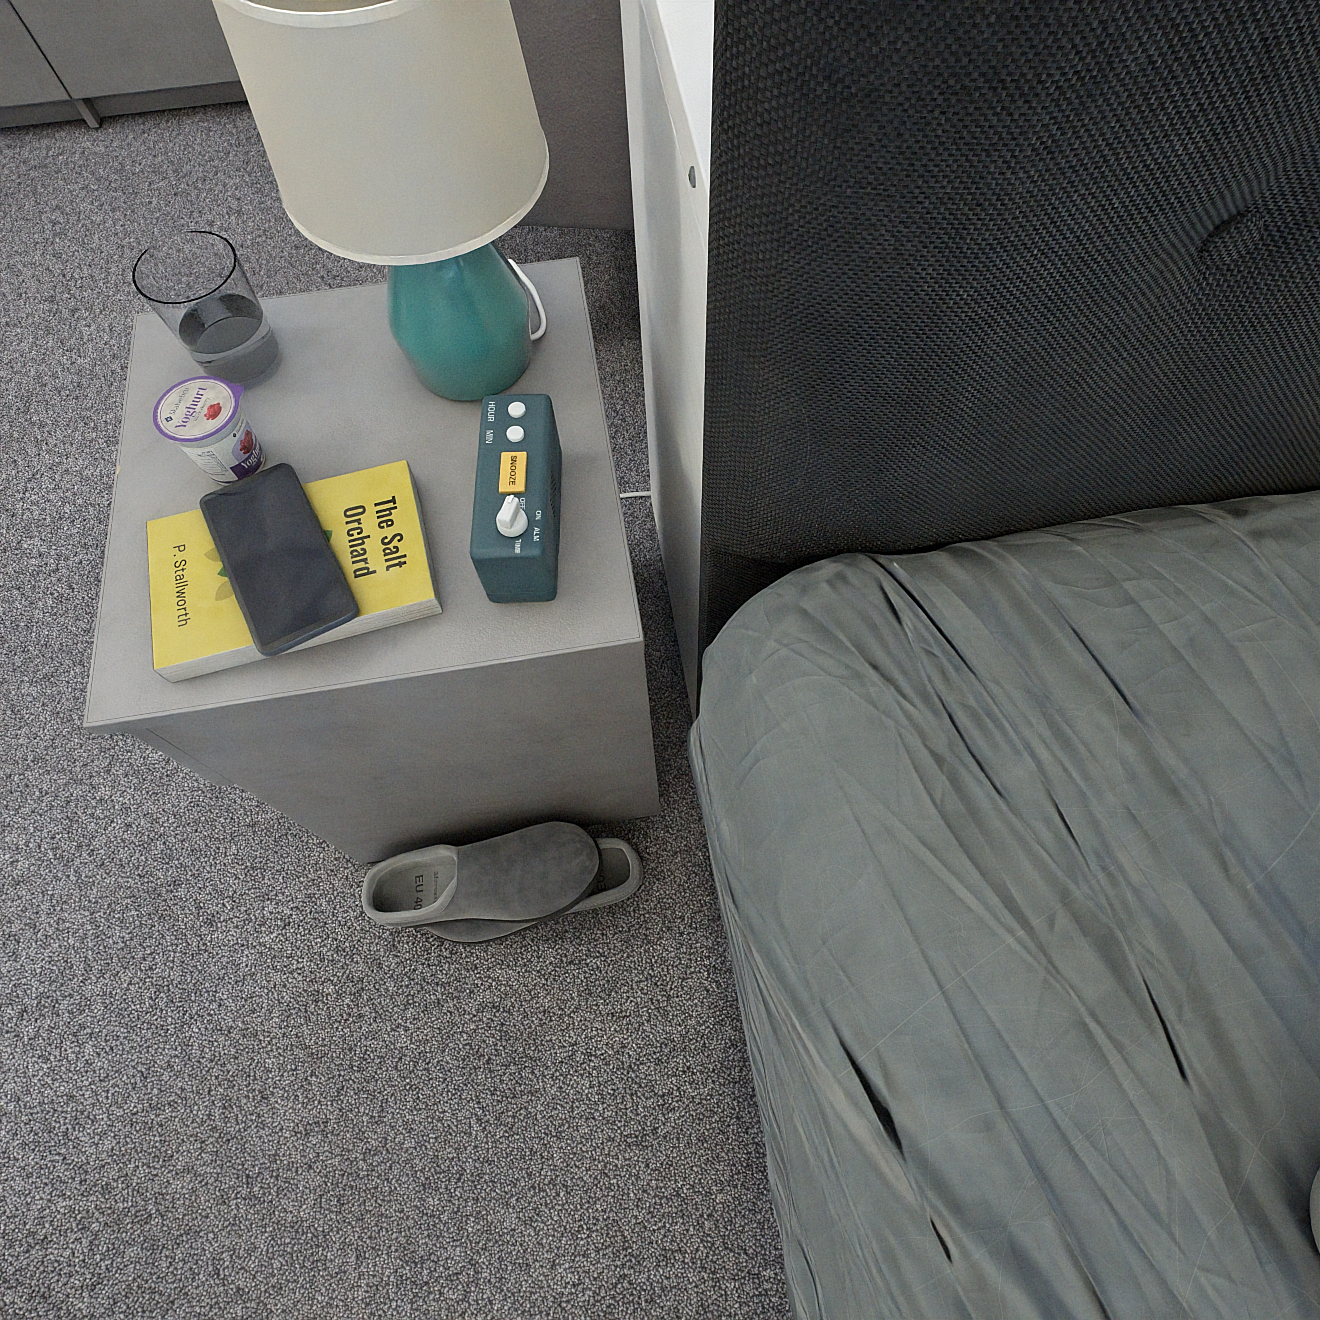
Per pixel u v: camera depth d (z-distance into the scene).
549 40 0.901
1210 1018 0.389
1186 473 0.519
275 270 1.510
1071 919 0.404
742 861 0.464
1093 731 0.446
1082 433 0.467
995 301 0.370
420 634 0.642
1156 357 0.425
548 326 0.767
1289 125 0.320
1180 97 0.299
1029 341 0.395
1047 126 0.301
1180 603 0.473
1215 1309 0.344
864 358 0.401
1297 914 0.403
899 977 0.398
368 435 0.721
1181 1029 0.387
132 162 1.636
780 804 0.449
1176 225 0.352
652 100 0.589
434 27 0.463
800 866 0.434
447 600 0.654
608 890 1.002
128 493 0.702
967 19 0.272
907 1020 0.391
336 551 0.646
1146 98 0.298
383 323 0.773
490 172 0.538
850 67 0.290
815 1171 0.399
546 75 0.933
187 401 0.655
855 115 0.303
